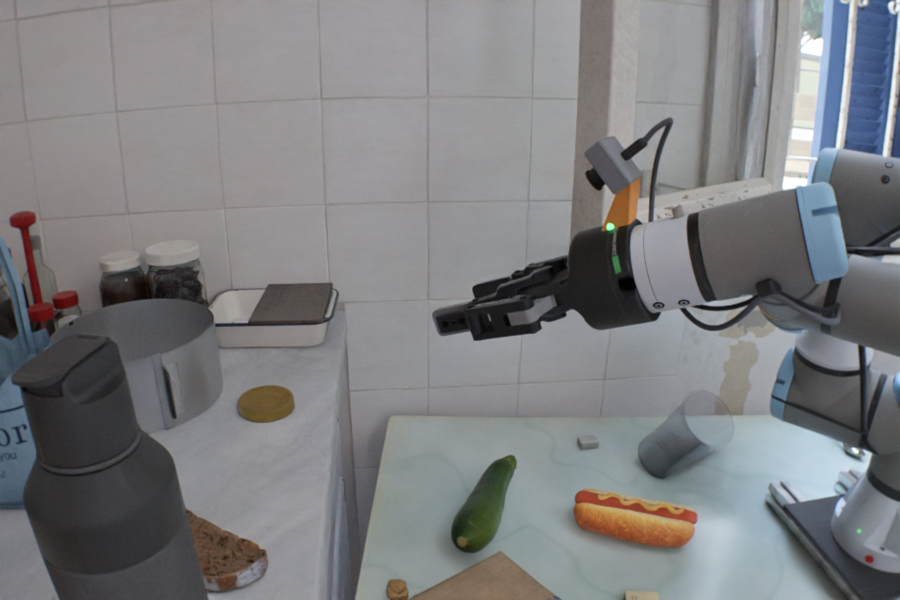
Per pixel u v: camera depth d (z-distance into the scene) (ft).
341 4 2.698
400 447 3.044
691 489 2.674
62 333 2.288
